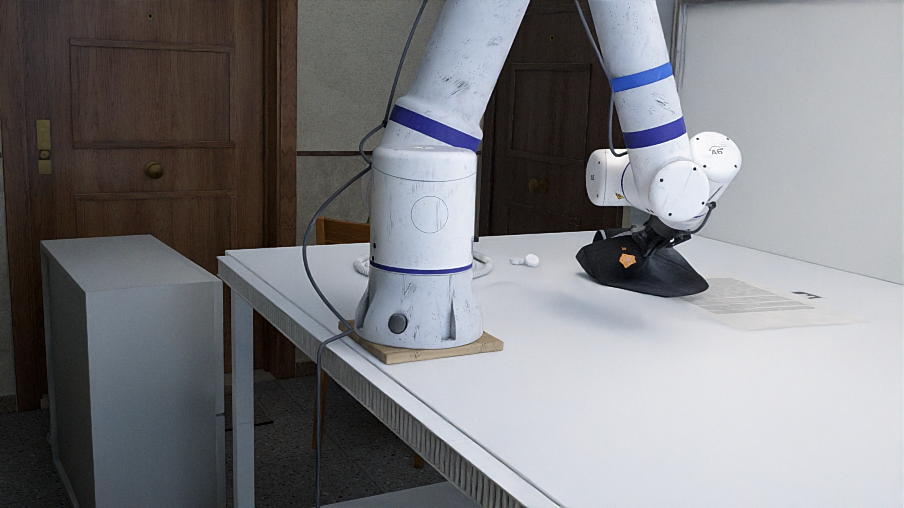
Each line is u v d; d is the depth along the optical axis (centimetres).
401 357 125.9
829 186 209.5
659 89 134.6
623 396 116.2
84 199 346.8
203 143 365.1
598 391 117.7
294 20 358.6
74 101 338.4
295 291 165.7
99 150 346.8
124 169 352.7
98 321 220.1
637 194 143.4
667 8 312.7
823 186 211.0
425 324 127.6
